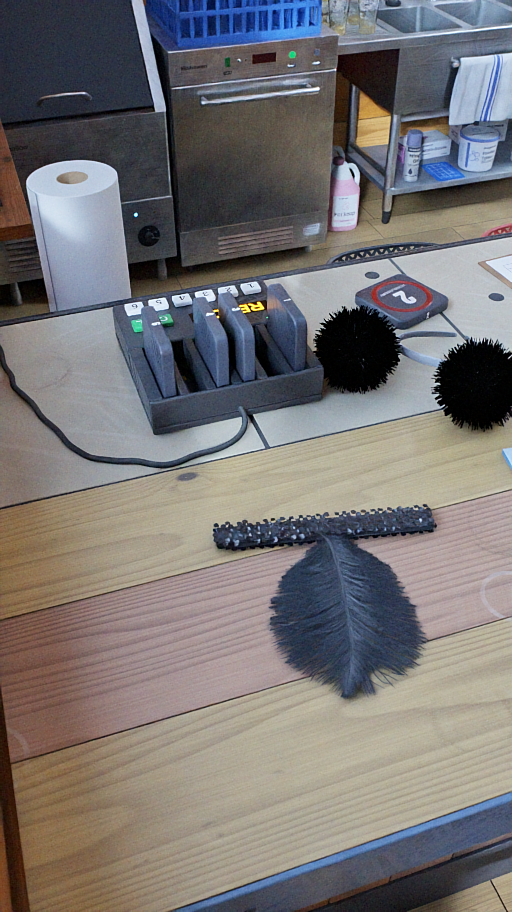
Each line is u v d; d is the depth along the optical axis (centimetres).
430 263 122.0
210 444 92.0
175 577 77.8
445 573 77.9
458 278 118.7
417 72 319.3
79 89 273.9
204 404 91.8
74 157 282.0
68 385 100.4
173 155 296.5
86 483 87.5
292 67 287.3
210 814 61.0
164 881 57.5
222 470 88.8
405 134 394.0
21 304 315.3
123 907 56.2
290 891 58.9
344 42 303.8
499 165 369.2
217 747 64.9
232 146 298.3
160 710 67.4
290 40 281.4
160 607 75.2
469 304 113.5
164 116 283.1
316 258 340.0
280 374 95.2
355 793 62.1
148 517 83.7
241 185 308.8
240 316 91.3
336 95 371.4
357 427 94.2
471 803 61.4
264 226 323.7
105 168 119.0
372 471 88.5
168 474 88.4
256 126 296.5
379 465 89.2
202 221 312.9
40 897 56.7
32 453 91.2
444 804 61.4
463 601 75.4
